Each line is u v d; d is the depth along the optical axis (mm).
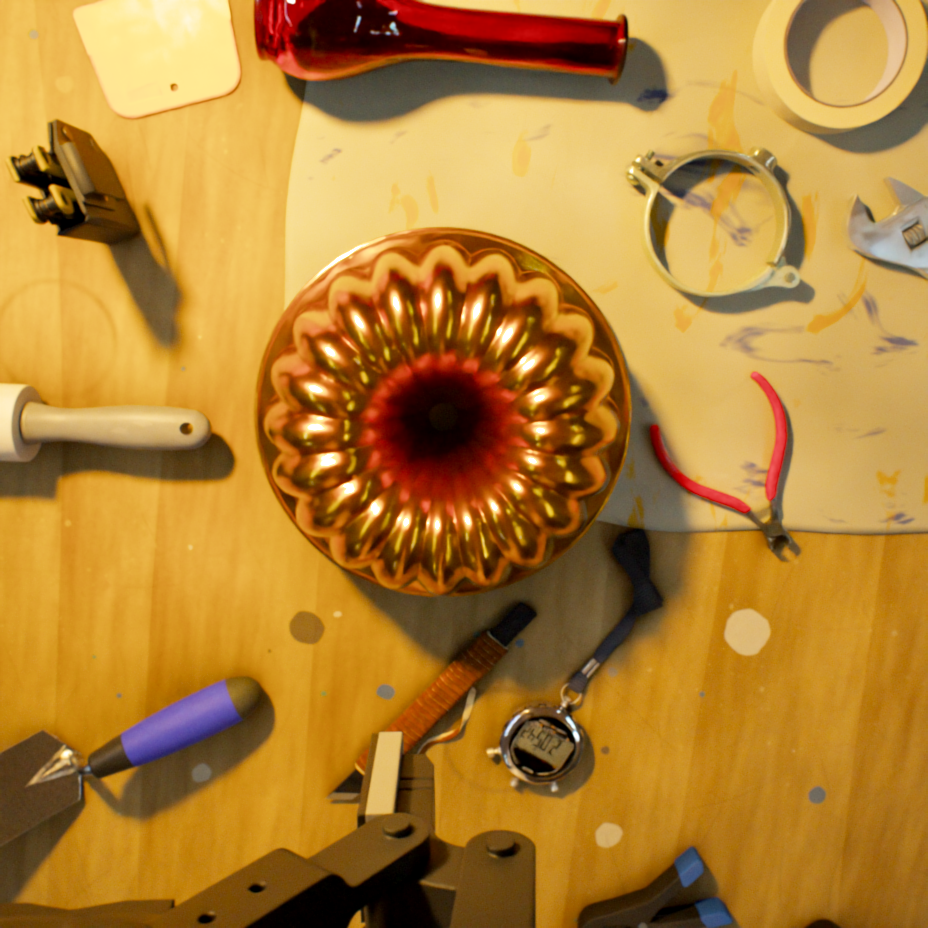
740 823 720
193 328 656
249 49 629
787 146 644
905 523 685
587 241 652
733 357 666
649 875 725
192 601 686
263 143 639
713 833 721
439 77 634
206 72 629
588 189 646
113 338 657
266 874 147
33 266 648
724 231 652
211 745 703
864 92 640
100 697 696
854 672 703
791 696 705
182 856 716
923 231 642
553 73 635
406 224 648
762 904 731
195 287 652
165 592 685
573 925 730
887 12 620
